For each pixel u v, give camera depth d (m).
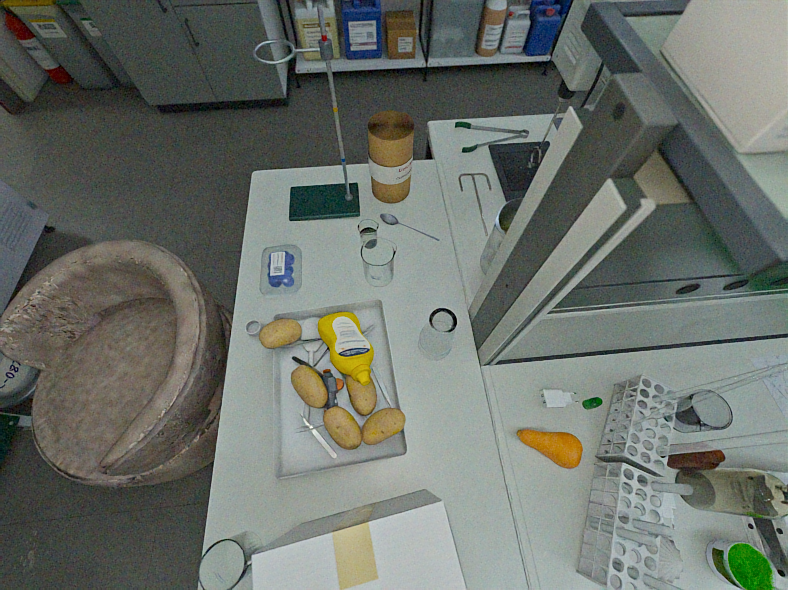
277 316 0.810
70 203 2.182
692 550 0.629
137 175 2.299
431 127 1.171
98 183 2.263
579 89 0.759
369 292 0.876
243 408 0.742
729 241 0.245
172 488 1.452
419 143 2.459
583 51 0.700
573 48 0.730
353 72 2.861
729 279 0.480
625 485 0.630
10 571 1.320
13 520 1.396
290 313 0.809
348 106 2.651
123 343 1.288
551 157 0.416
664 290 0.493
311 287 0.882
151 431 0.968
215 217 2.135
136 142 2.449
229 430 0.721
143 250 1.152
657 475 0.609
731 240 0.243
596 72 0.718
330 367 0.782
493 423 0.730
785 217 0.230
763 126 0.244
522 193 1.012
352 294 0.873
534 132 1.166
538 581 0.606
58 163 2.347
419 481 0.679
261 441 0.711
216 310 1.193
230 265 1.971
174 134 2.491
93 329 1.360
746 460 0.700
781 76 0.232
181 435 1.106
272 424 0.727
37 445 1.193
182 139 2.466
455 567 0.413
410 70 2.878
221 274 1.943
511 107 2.656
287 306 0.856
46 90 2.726
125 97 2.689
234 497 0.665
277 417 0.712
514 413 0.740
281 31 2.595
